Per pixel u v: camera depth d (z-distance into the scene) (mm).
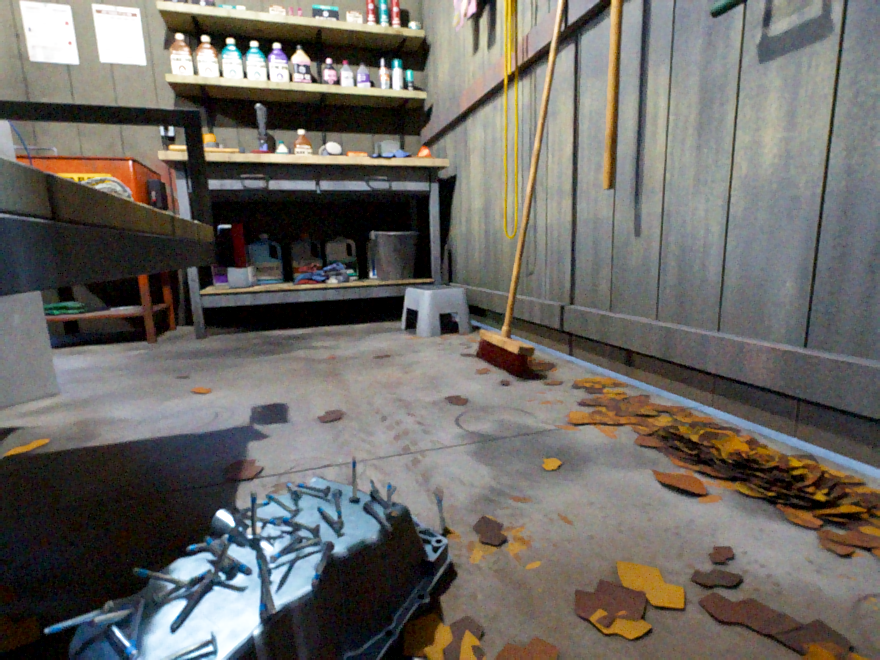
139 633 377
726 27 1001
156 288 2772
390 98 2810
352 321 2811
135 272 515
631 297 1351
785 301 930
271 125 2812
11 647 509
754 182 971
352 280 2786
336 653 438
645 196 1266
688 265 1149
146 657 354
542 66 1695
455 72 2505
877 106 762
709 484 807
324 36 2719
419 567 572
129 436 1110
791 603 541
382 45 2862
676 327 1154
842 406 814
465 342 2086
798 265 901
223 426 1156
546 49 1639
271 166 2335
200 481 878
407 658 484
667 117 1175
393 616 515
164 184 2389
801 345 908
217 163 2272
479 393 1354
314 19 2579
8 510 797
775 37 906
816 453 914
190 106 2671
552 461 910
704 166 1082
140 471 927
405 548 544
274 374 1637
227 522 501
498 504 768
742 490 778
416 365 1702
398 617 523
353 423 1149
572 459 920
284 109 2818
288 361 1825
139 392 1469
